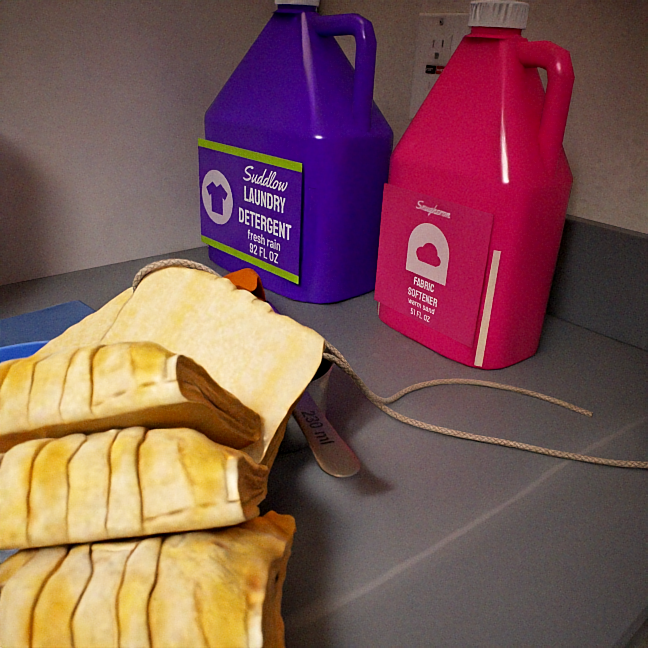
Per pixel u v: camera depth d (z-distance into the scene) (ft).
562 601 0.977
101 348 0.819
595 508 1.184
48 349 1.347
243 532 0.794
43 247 2.131
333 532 1.095
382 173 1.994
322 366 1.397
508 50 1.482
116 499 0.691
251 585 0.683
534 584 1.007
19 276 2.110
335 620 0.926
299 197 1.883
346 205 1.927
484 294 1.592
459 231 1.585
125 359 0.774
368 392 1.369
